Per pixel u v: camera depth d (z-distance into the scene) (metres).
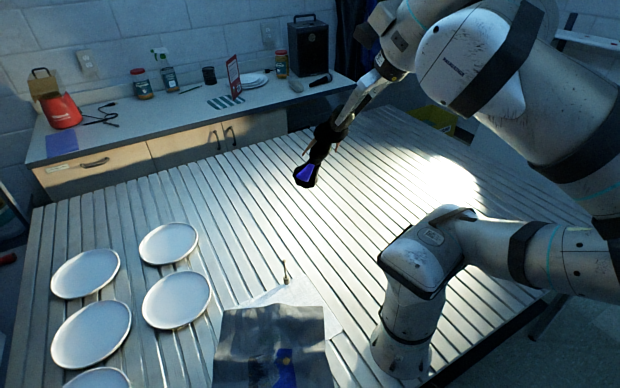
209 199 1.385
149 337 0.917
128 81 2.047
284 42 2.392
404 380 0.811
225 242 1.201
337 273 1.073
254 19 2.211
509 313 0.942
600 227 0.345
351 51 2.309
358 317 0.946
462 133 3.181
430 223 0.633
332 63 2.675
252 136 1.994
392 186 1.423
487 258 0.557
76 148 1.563
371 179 1.467
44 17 1.710
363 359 0.859
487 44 0.318
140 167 1.765
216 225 1.278
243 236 1.211
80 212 1.348
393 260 0.611
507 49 0.315
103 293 1.035
